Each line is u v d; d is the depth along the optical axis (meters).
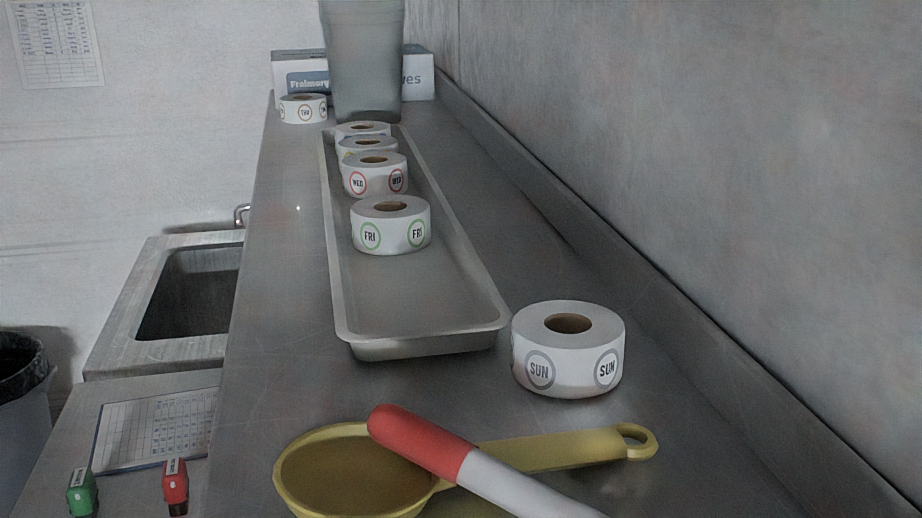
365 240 0.627
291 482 0.351
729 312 0.423
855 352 0.324
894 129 0.291
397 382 0.454
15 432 2.246
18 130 2.297
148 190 2.427
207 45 2.309
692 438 0.400
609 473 0.375
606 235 0.561
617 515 0.348
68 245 2.442
